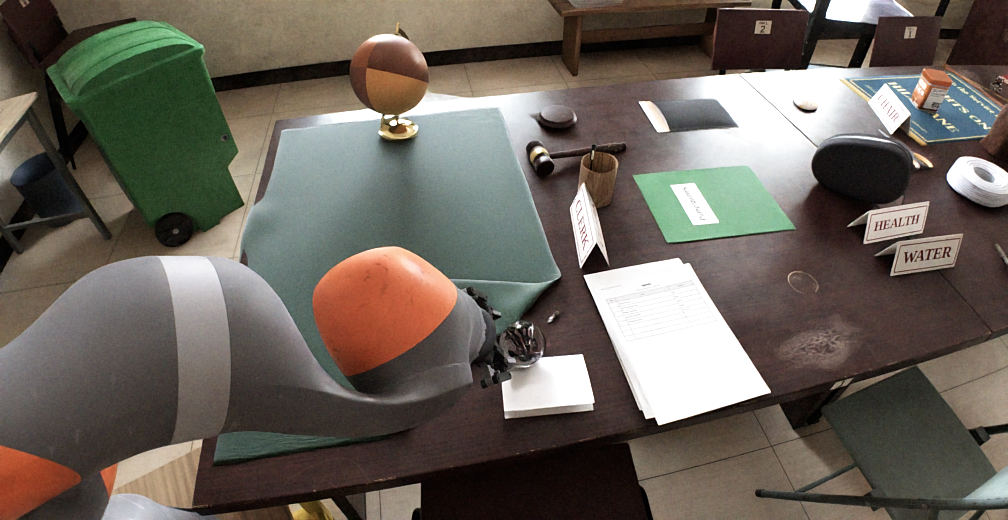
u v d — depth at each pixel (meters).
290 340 0.359
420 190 1.223
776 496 1.322
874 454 1.085
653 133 1.409
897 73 1.742
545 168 1.248
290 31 2.997
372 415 0.402
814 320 0.950
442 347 0.449
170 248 2.130
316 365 0.380
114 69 1.635
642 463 1.497
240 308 0.336
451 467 0.755
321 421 0.381
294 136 1.391
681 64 3.394
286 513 0.844
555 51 3.454
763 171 1.288
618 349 0.890
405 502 1.413
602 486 0.988
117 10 2.651
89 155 2.658
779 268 1.046
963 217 1.170
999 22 2.882
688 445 1.535
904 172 1.077
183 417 0.307
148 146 1.844
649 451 1.524
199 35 2.878
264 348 0.340
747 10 1.914
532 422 0.807
